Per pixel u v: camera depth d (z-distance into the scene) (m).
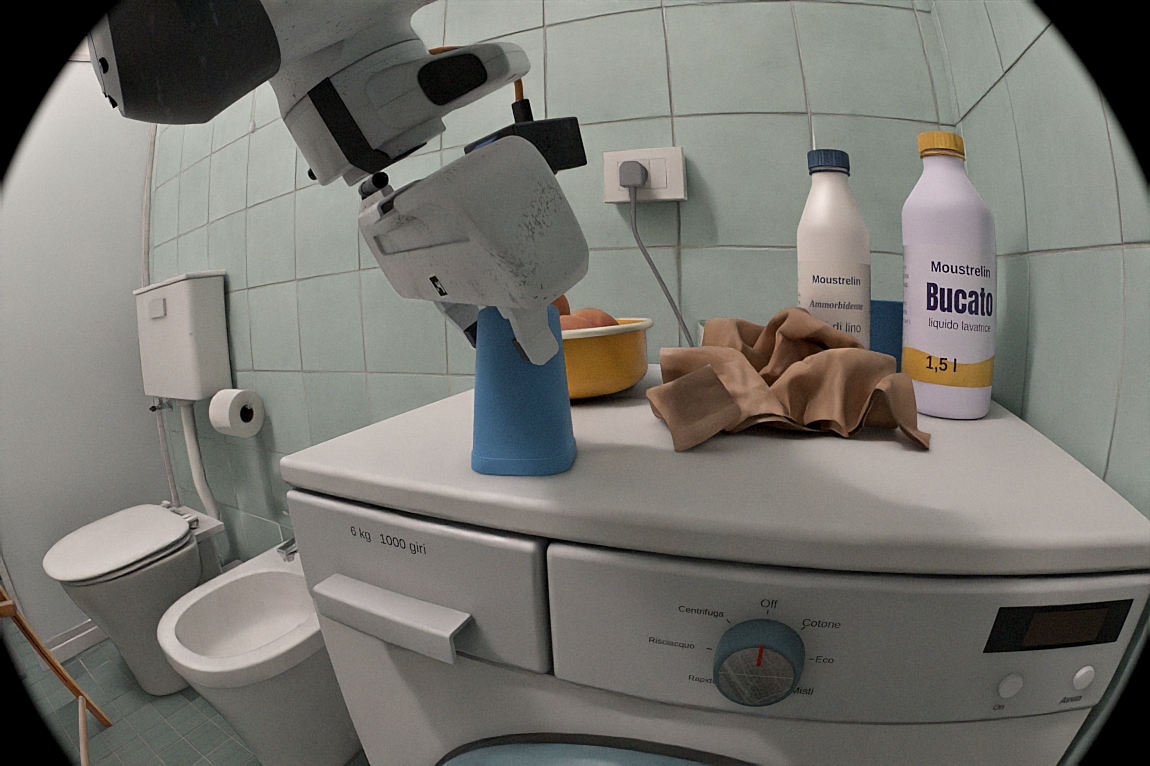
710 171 0.728
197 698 1.058
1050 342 0.362
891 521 0.237
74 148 0.973
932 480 0.283
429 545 0.324
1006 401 0.479
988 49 0.371
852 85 0.613
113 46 0.088
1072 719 0.188
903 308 0.458
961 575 0.217
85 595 0.832
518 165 0.219
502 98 0.817
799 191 0.687
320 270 1.042
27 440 0.973
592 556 0.284
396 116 0.225
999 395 0.502
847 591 0.234
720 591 0.259
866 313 0.477
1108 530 0.178
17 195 0.818
